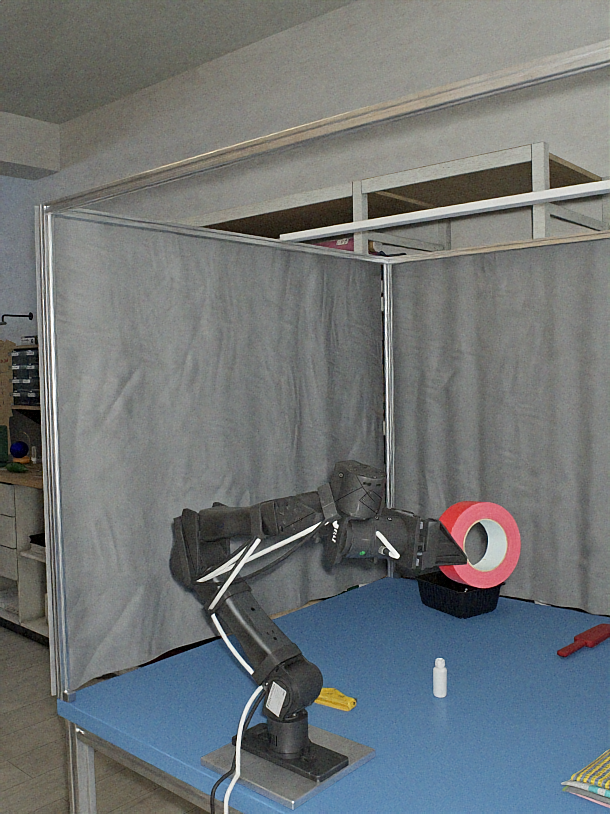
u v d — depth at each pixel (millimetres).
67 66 3638
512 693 1436
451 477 2149
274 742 1177
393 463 2244
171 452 1685
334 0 3033
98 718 1363
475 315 2080
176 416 1689
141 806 2472
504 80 794
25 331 4870
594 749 1214
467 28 2724
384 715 1358
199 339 1724
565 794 1087
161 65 3662
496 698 1416
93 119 4275
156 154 3918
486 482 2075
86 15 3109
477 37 2700
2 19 3115
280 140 1011
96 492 1540
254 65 3431
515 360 1999
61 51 3460
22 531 4039
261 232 3208
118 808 2461
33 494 4084
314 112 3213
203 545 1288
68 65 3626
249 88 3458
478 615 1893
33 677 3546
